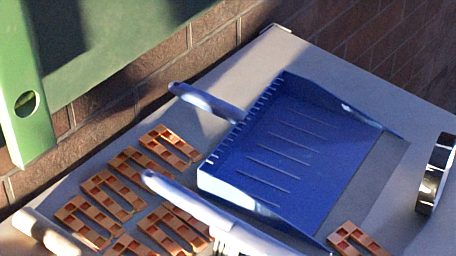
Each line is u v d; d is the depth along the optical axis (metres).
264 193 1.093
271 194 1.091
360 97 1.242
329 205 1.077
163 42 1.196
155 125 1.194
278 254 0.947
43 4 0.927
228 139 1.105
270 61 1.305
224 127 1.192
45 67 0.978
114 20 1.038
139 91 1.206
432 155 1.000
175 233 1.046
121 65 1.092
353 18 1.675
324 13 1.561
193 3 1.155
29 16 0.919
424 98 2.298
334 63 1.302
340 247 1.026
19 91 0.868
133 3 1.051
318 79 1.273
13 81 0.855
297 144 1.160
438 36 2.144
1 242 1.034
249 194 1.090
